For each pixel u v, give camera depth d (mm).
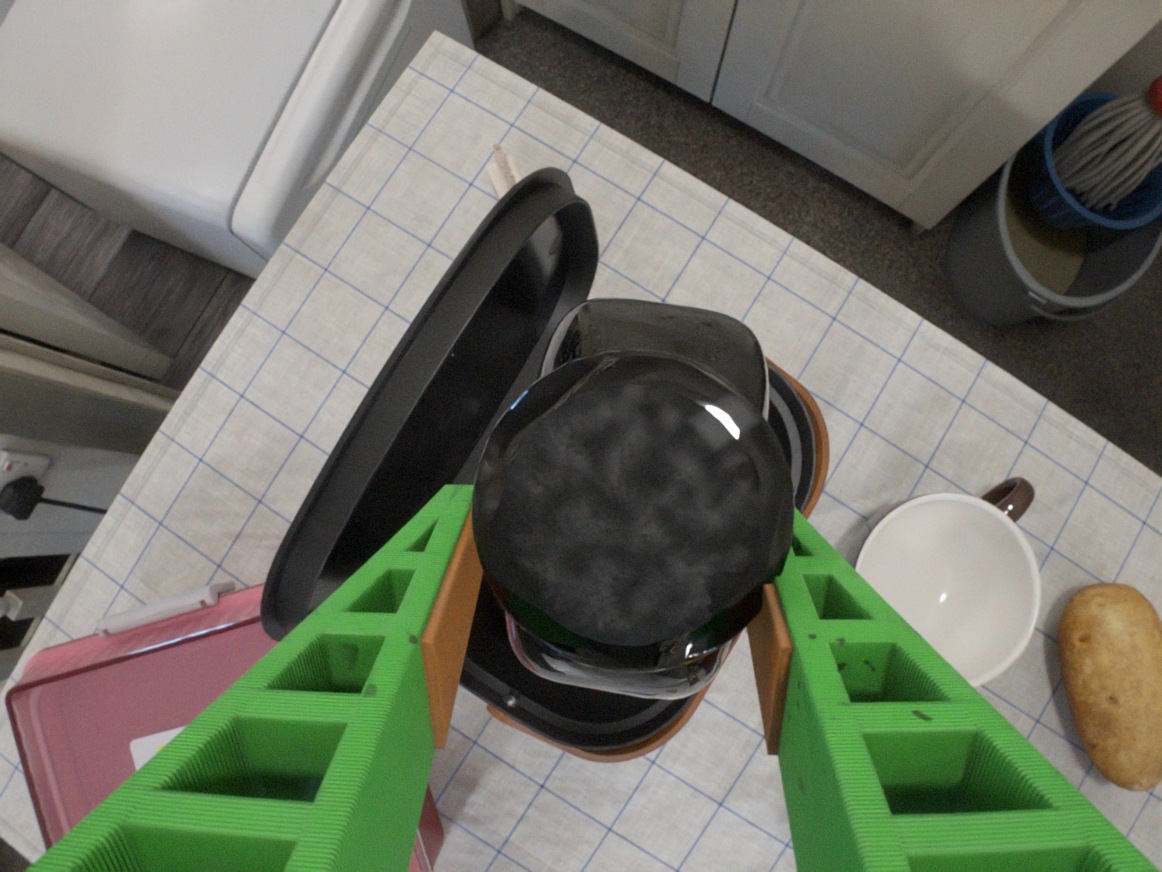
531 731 390
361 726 60
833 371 538
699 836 510
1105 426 1298
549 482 74
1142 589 519
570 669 120
